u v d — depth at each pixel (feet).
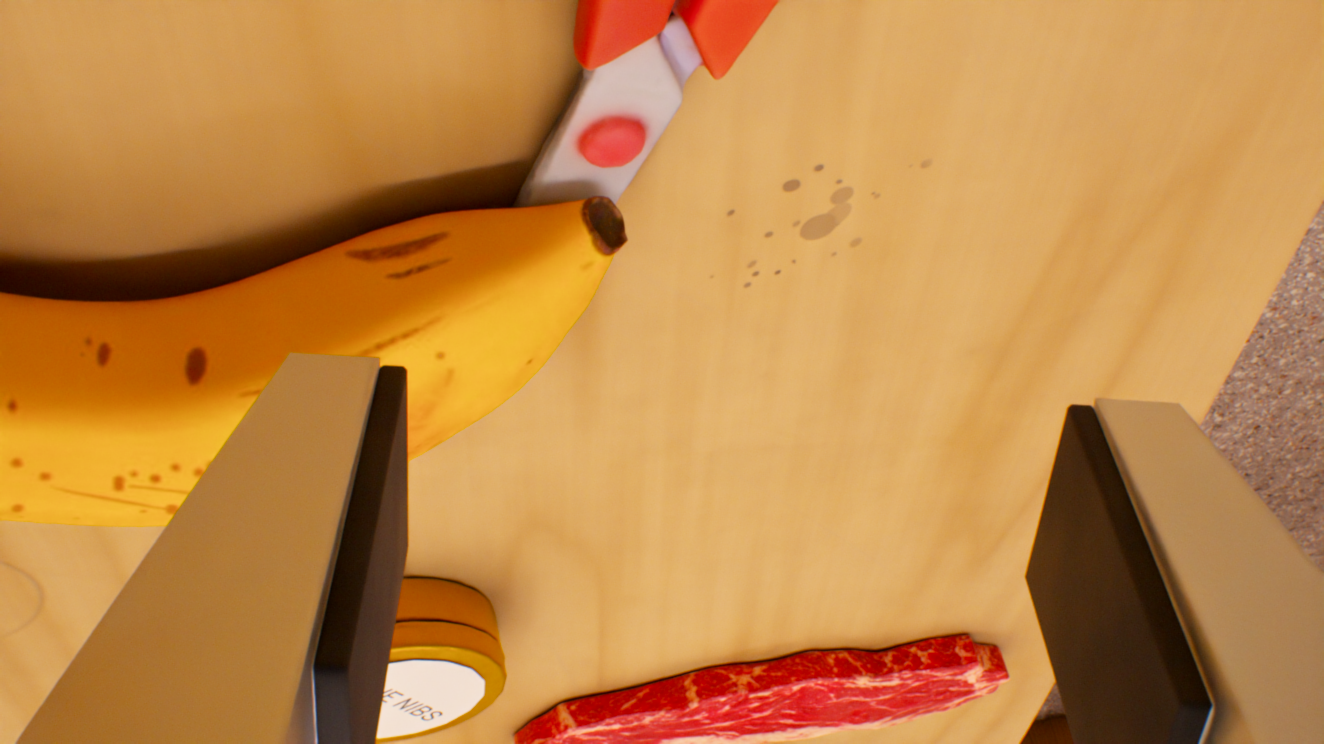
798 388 1.147
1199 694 0.322
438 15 0.798
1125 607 0.356
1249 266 1.144
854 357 1.130
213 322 0.868
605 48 0.793
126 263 0.894
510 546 1.241
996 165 0.990
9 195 0.832
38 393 0.818
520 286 0.858
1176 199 1.058
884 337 1.118
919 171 0.979
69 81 0.779
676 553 1.308
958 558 1.429
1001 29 0.892
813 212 0.989
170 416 0.836
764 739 1.595
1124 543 0.361
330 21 0.786
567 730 1.477
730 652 1.486
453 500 1.170
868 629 1.511
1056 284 1.110
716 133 0.913
